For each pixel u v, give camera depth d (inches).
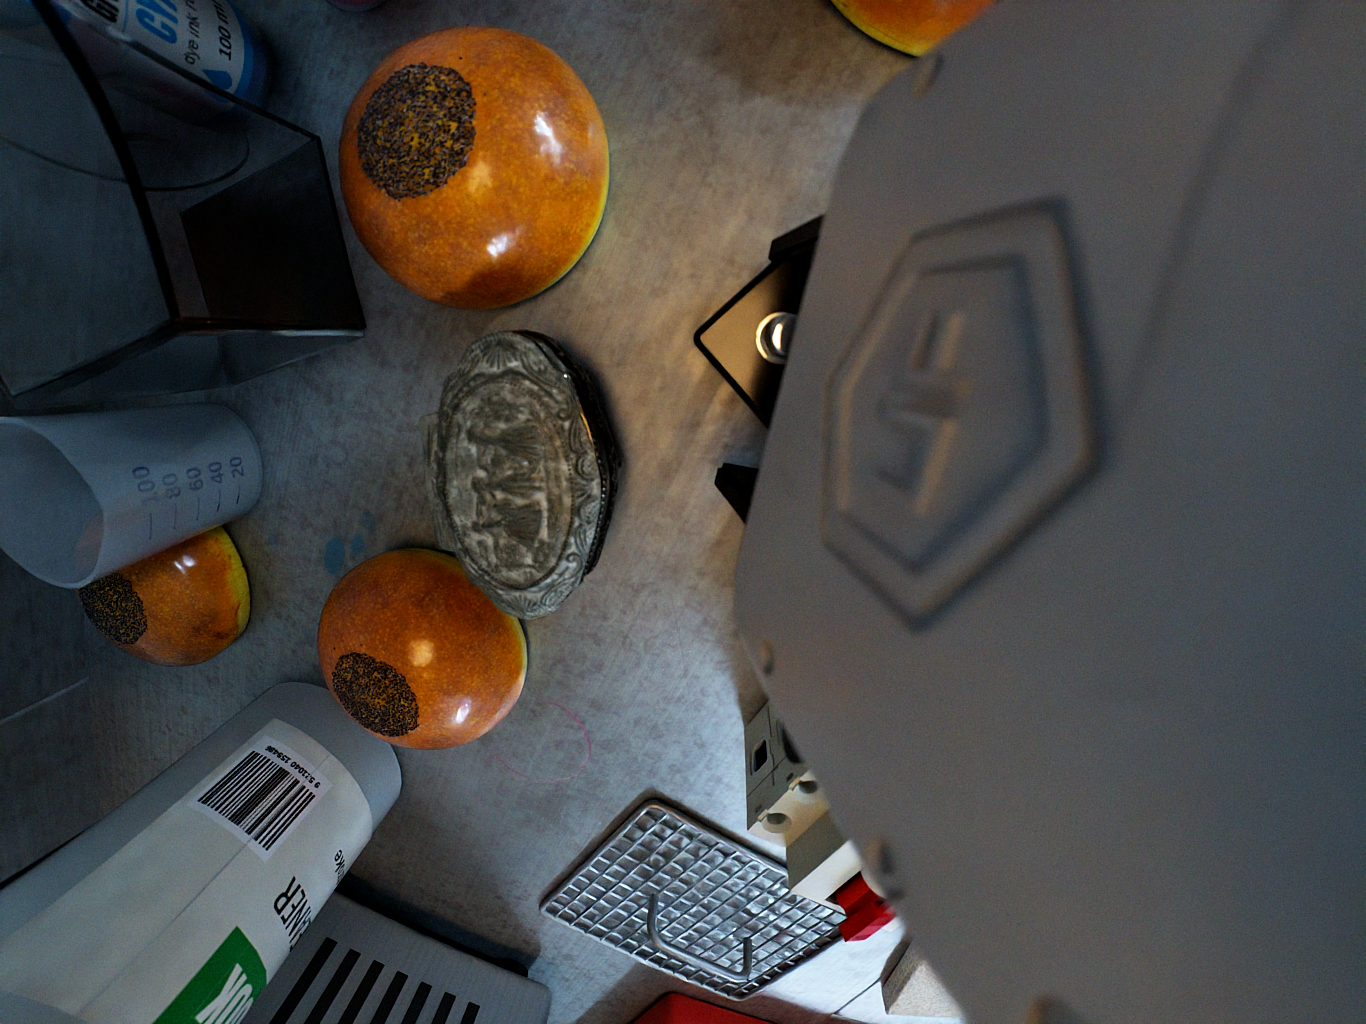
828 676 2.24
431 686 6.72
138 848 5.21
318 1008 8.10
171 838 5.46
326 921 9.49
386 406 7.17
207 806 6.01
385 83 4.44
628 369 6.76
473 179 4.73
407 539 7.81
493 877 10.18
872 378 2.24
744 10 5.26
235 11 5.13
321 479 7.62
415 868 10.38
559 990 11.51
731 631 7.82
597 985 11.27
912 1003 9.72
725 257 6.23
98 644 9.38
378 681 6.60
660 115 5.75
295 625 8.56
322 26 5.54
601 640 8.06
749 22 5.30
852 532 2.17
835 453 2.41
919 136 2.02
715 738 8.47
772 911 9.76
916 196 1.99
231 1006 5.17
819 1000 10.85
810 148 5.74
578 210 5.42
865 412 2.27
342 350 6.96
